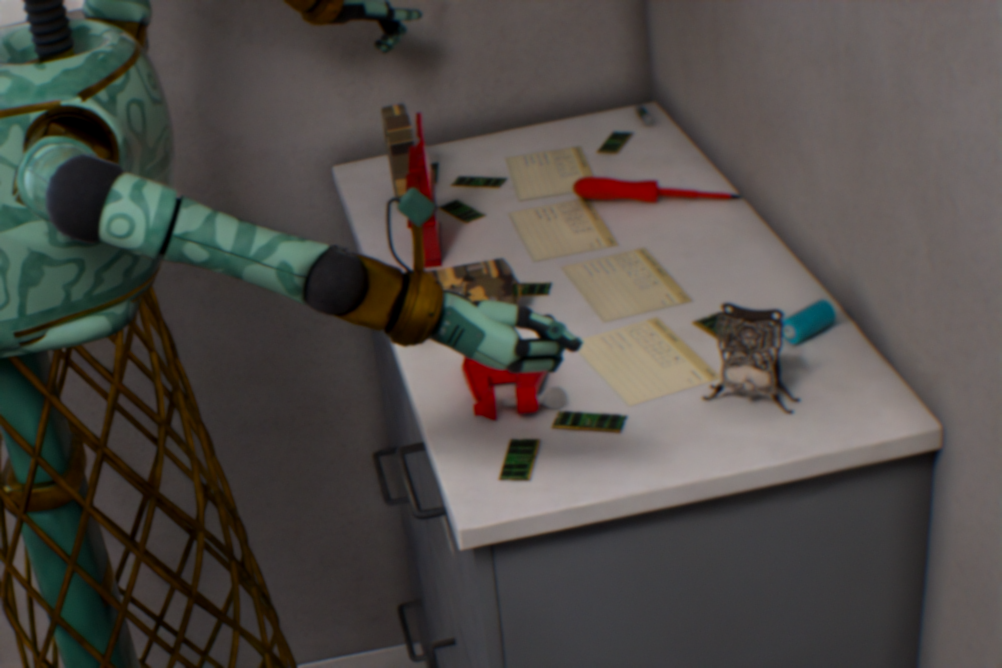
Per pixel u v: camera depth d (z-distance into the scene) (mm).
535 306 1722
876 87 1361
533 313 1260
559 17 2094
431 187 1859
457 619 1767
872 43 1347
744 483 1390
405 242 1930
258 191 2223
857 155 1445
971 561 1351
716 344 1572
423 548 2100
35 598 1872
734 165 1845
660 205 1865
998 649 1317
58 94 1529
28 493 1794
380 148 2192
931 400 1383
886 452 1376
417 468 1934
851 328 1538
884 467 1403
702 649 1510
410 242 1927
